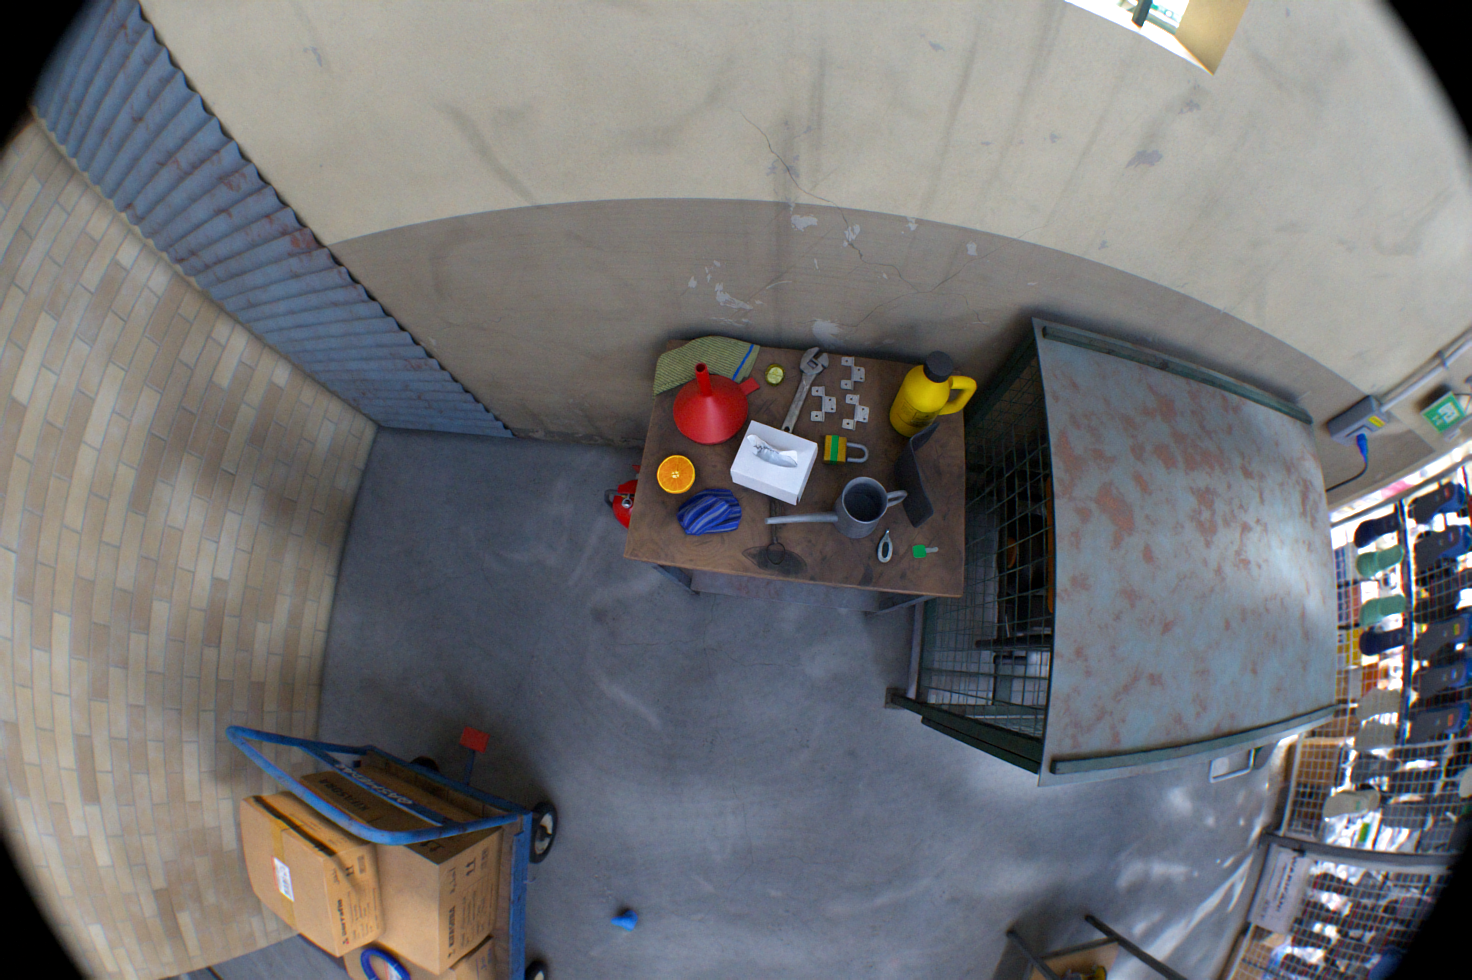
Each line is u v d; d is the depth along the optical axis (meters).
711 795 1.452
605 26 0.417
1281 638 0.540
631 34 0.429
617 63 0.471
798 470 0.875
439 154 0.601
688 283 0.908
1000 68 0.393
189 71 0.238
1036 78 0.387
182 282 0.791
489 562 1.735
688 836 1.410
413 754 1.517
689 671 1.583
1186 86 0.290
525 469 1.838
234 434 1.152
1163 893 1.098
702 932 1.289
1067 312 0.769
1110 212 0.532
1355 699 1.010
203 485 1.027
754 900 1.323
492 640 1.646
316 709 1.556
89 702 0.432
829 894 1.313
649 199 0.709
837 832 1.386
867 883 1.316
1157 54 0.275
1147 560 0.623
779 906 1.310
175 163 0.405
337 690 1.599
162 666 0.792
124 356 0.623
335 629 1.682
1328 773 0.825
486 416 1.672
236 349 1.099
